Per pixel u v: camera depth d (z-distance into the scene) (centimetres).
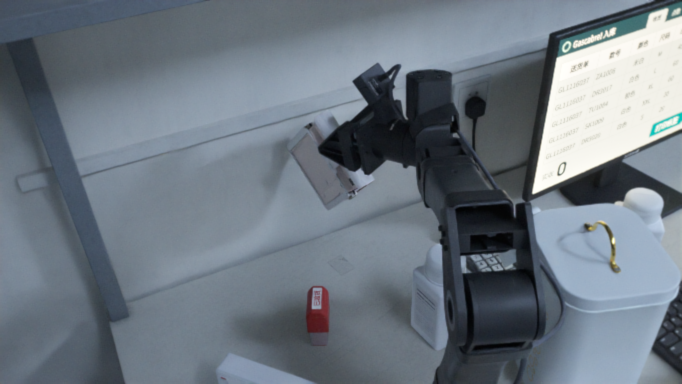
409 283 114.0
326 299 101.1
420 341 103.8
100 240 98.8
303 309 110.0
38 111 83.7
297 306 110.6
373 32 106.9
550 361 87.3
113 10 59.2
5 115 87.5
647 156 142.1
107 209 102.8
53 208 98.4
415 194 133.2
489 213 61.6
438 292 94.8
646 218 103.4
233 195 112.5
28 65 80.0
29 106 88.3
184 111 99.4
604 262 82.4
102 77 90.7
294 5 97.8
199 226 112.9
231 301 112.0
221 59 97.4
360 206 128.0
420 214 128.9
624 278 80.0
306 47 102.8
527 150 141.6
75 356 116.4
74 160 90.8
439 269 93.8
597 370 86.8
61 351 114.4
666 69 115.1
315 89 108.0
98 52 88.5
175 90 96.8
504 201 59.9
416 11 108.4
